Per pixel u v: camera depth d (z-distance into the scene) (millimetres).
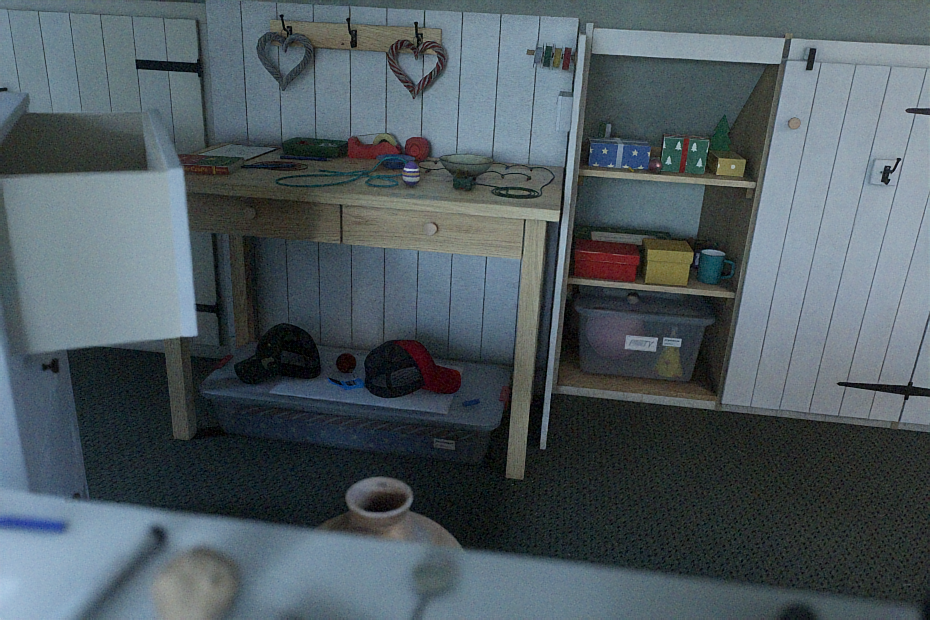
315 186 1831
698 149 2266
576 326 2880
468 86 2207
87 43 2301
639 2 2003
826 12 1956
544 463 2131
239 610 561
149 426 2214
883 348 2307
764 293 2296
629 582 609
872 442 2329
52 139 1479
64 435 1486
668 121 2641
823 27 2019
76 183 978
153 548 607
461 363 2511
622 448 2226
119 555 584
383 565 614
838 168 2142
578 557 1767
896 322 2274
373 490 1297
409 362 2254
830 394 2381
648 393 2482
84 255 1012
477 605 577
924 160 2105
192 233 2476
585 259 2385
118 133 1520
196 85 2302
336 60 2231
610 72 2366
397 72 2135
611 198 3072
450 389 2160
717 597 598
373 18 2175
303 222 1874
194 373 2541
